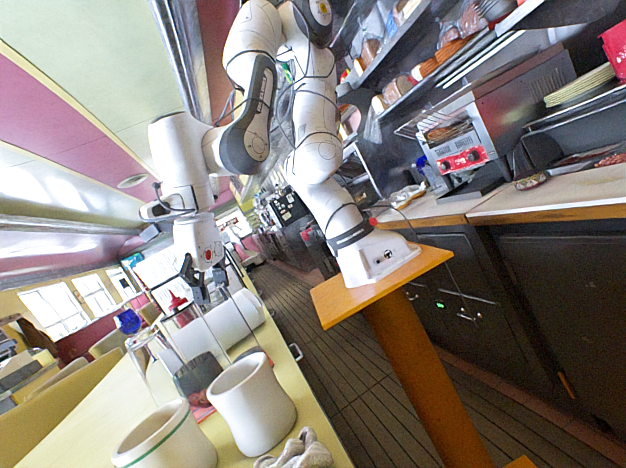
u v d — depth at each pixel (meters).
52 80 2.847
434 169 1.524
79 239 7.620
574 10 1.246
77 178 4.866
